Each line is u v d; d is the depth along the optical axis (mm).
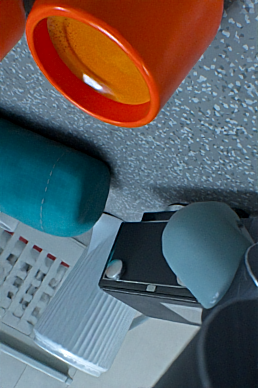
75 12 130
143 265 333
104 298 503
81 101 183
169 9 136
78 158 359
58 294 528
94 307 499
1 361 1255
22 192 367
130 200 444
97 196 384
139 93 172
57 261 782
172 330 1432
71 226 374
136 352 1393
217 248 72
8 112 393
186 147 289
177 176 337
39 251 1138
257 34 177
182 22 140
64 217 363
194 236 75
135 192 416
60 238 783
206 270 73
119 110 181
